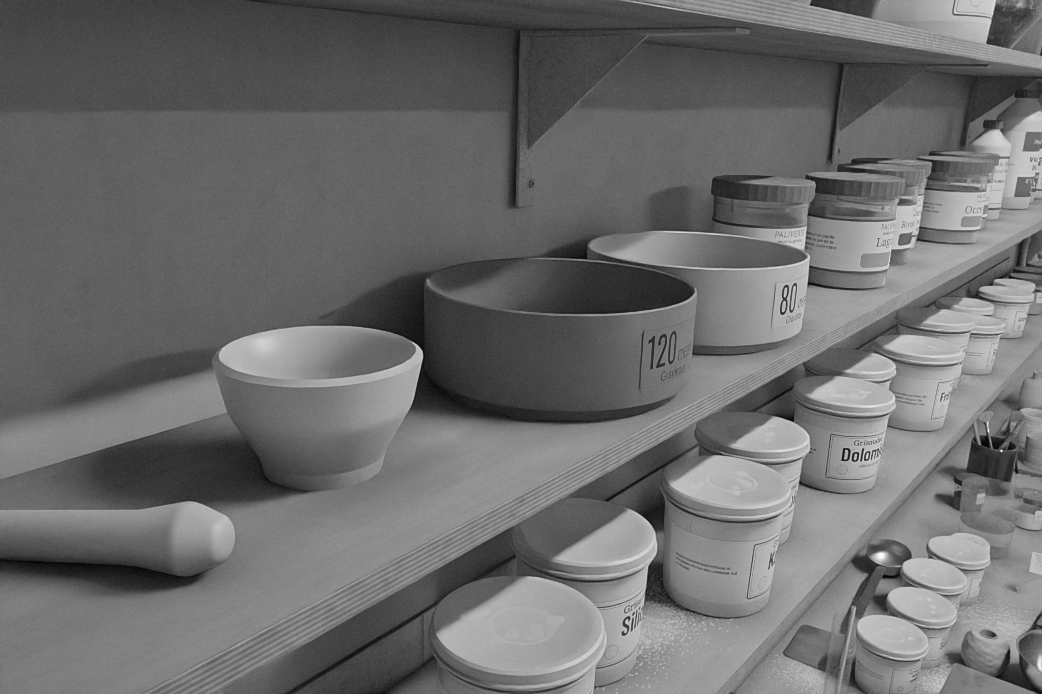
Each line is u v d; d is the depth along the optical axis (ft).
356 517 1.546
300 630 1.281
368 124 2.212
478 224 2.611
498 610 2.304
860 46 2.916
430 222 2.451
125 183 1.760
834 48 3.081
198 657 1.163
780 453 3.380
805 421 4.050
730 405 4.333
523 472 1.745
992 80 6.624
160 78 1.774
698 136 3.554
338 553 1.427
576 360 1.958
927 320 5.440
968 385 5.624
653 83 3.214
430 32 2.316
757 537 2.970
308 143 2.082
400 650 2.690
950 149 6.602
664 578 3.200
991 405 9.736
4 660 1.149
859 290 3.469
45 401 1.720
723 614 3.050
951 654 5.378
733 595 3.025
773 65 3.966
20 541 1.343
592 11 1.851
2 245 1.606
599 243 2.951
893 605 5.259
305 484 1.636
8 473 1.693
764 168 4.106
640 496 3.739
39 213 1.645
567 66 2.523
